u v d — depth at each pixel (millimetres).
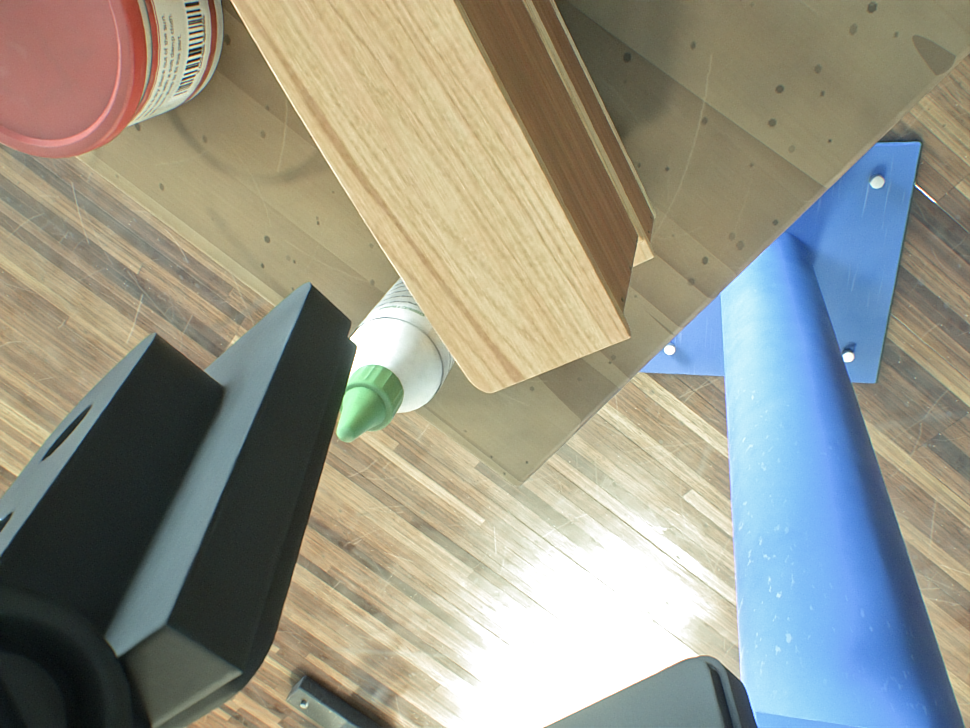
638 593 1590
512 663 1780
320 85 211
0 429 1804
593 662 1717
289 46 208
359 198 225
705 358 1293
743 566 624
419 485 1588
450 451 1527
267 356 63
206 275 1462
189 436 59
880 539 586
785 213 333
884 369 1244
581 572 1599
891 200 1110
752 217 337
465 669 1827
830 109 310
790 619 531
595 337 229
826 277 1183
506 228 219
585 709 106
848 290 1185
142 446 55
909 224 1131
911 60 295
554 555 1594
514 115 204
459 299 233
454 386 415
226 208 396
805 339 856
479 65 199
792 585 554
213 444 56
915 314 1191
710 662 100
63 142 313
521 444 423
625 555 1550
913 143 1069
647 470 1441
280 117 365
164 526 51
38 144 315
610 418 1406
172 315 1526
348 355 70
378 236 229
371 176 221
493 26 218
